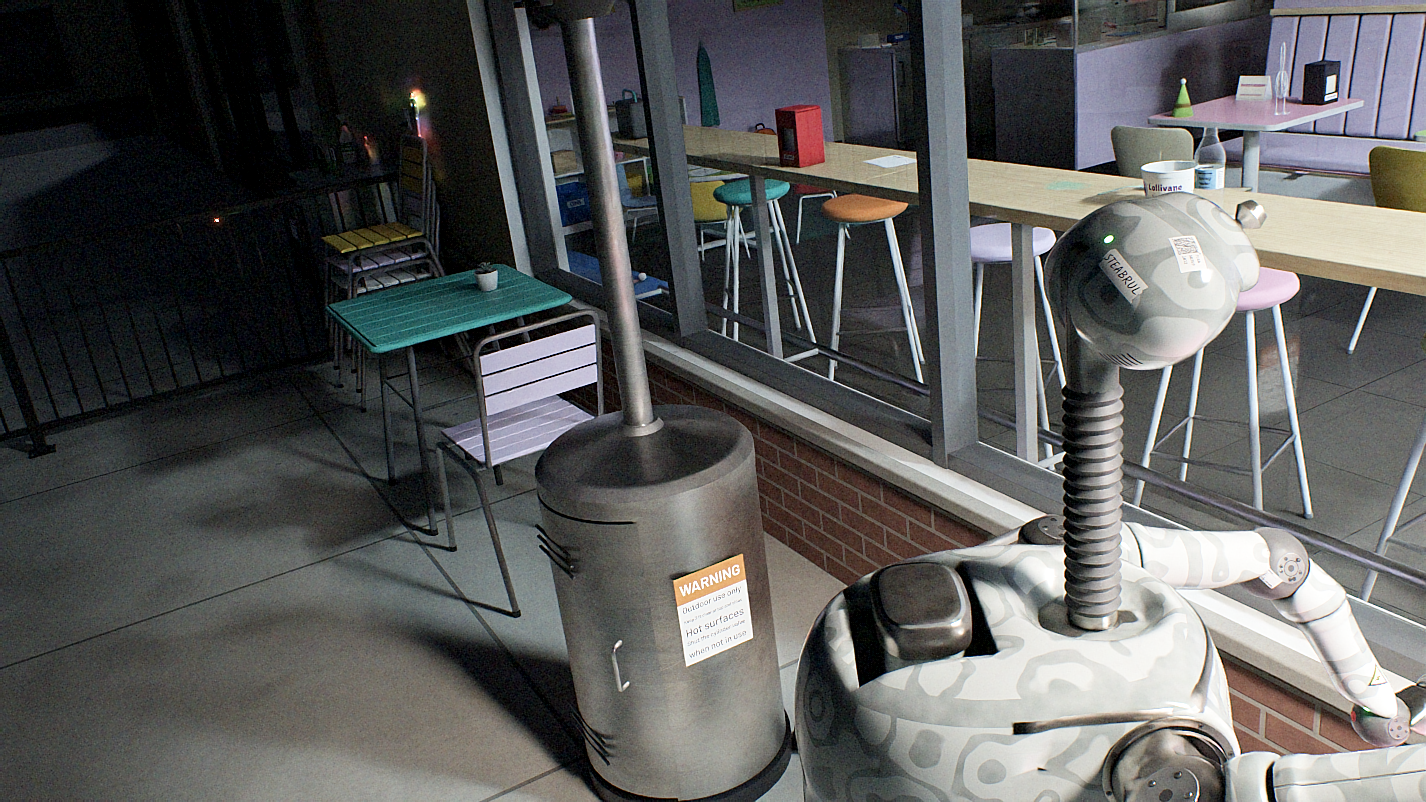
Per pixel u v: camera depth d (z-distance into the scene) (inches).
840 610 38.32
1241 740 84.91
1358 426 151.63
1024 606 37.65
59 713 125.78
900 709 34.11
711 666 93.15
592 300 185.74
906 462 117.19
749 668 95.69
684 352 158.65
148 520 172.19
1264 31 315.86
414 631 132.66
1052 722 32.97
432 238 204.93
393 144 255.52
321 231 220.62
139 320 291.71
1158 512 137.02
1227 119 205.21
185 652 134.64
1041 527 44.33
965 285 109.35
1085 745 33.23
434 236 206.40
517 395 128.03
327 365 235.00
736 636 93.47
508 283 163.12
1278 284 116.47
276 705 122.00
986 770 33.26
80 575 157.44
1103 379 33.58
